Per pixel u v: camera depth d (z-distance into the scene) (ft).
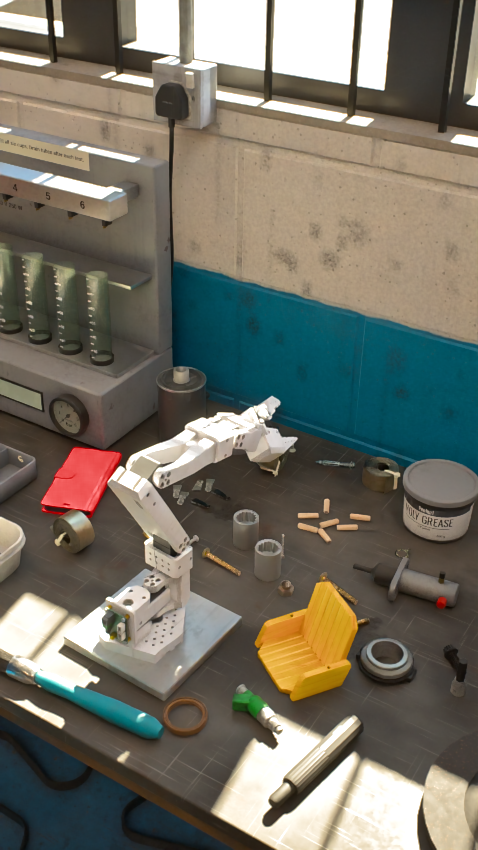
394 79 4.703
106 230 5.265
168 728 3.753
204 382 5.161
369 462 5.119
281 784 3.565
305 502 4.973
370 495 5.031
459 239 4.623
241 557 4.610
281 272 5.244
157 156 5.340
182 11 4.753
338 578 4.499
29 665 3.909
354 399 5.373
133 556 4.604
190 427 3.973
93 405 5.163
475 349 4.840
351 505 4.958
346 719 3.727
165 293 5.335
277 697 3.905
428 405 5.123
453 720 3.823
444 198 4.572
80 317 5.667
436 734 3.765
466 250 4.629
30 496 4.977
